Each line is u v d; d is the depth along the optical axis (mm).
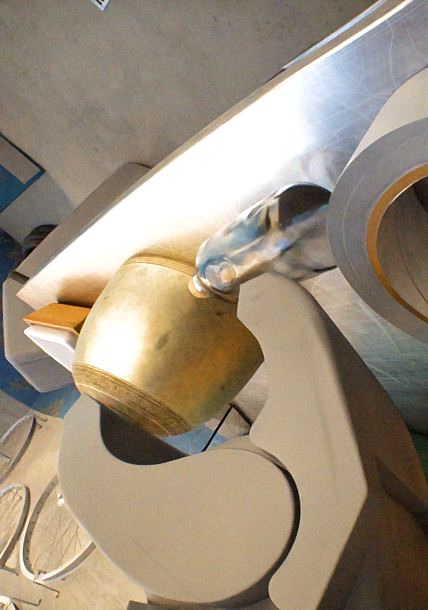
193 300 272
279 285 154
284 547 81
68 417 170
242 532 89
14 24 1210
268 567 79
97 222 292
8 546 1224
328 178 179
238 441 123
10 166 1780
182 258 283
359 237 135
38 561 1167
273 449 101
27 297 515
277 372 117
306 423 101
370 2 781
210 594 81
